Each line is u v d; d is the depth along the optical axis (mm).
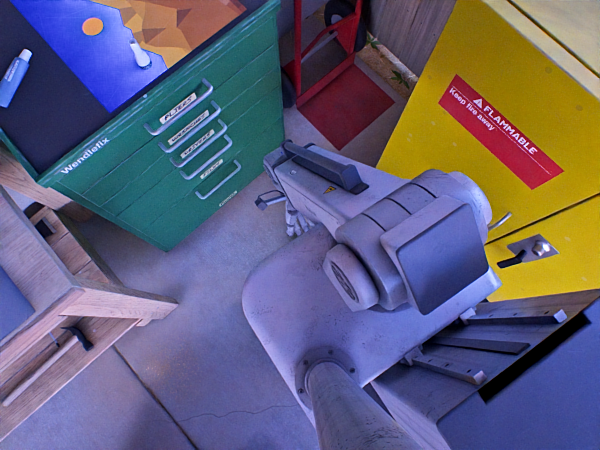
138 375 1618
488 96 844
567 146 775
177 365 1606
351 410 242
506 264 1177
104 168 879
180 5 864
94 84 820
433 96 982
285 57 1919
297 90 1729
